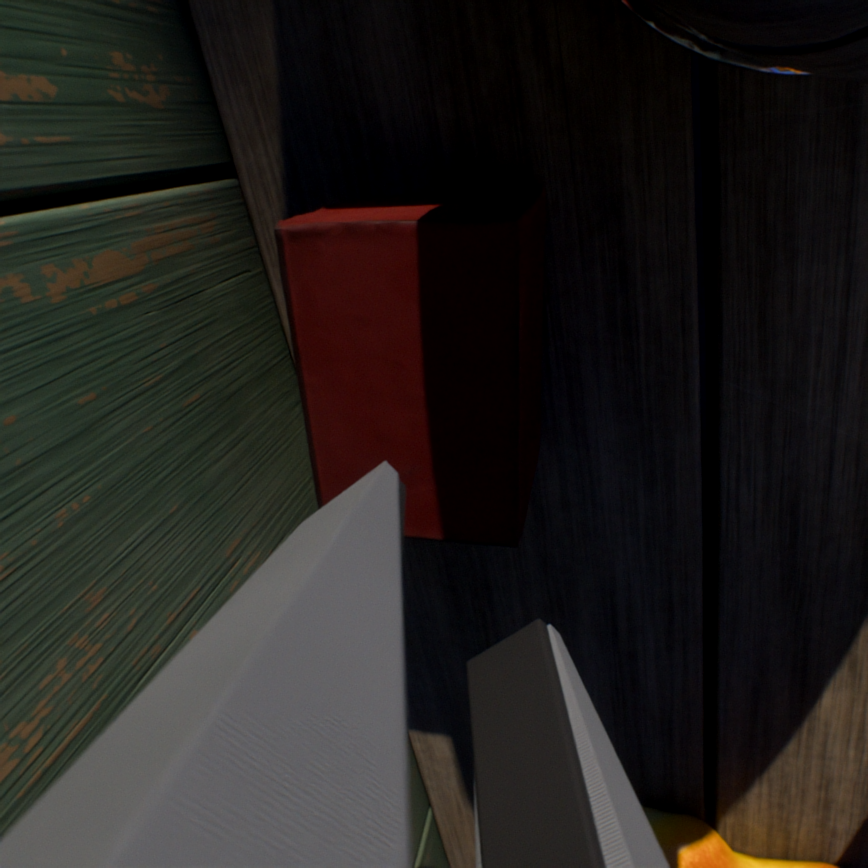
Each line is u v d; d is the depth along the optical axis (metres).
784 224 0.147
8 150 0.108
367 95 0.154
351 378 0.132
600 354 0.171
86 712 0.115
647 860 0.056
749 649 0.204
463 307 0.120
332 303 0.126
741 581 0.193
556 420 0.183
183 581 0.143
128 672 0.125
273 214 0.174
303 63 0.154
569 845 0.056
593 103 0.144
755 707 0.215
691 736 0.228
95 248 0.125
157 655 0.134
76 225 0.121
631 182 0.150
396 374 0.130
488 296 0.118
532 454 0.163
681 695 0.220
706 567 0.271
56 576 0.111
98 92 0.129
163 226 0.145
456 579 0.218
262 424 0.180
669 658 0.213
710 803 0.261
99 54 0.130
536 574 0.210
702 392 0.595
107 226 0.129
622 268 0.159
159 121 0.147
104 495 0.123
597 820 0.058
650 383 0.171
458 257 0.116
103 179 0.130
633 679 0.221
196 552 0.149
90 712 0.116
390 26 0.146
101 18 0.131
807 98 0.135
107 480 0.124
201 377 0.155
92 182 0.127
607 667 0.221
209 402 0.158
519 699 0.073
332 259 0.122
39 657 0.107
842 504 0.175
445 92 0.150
